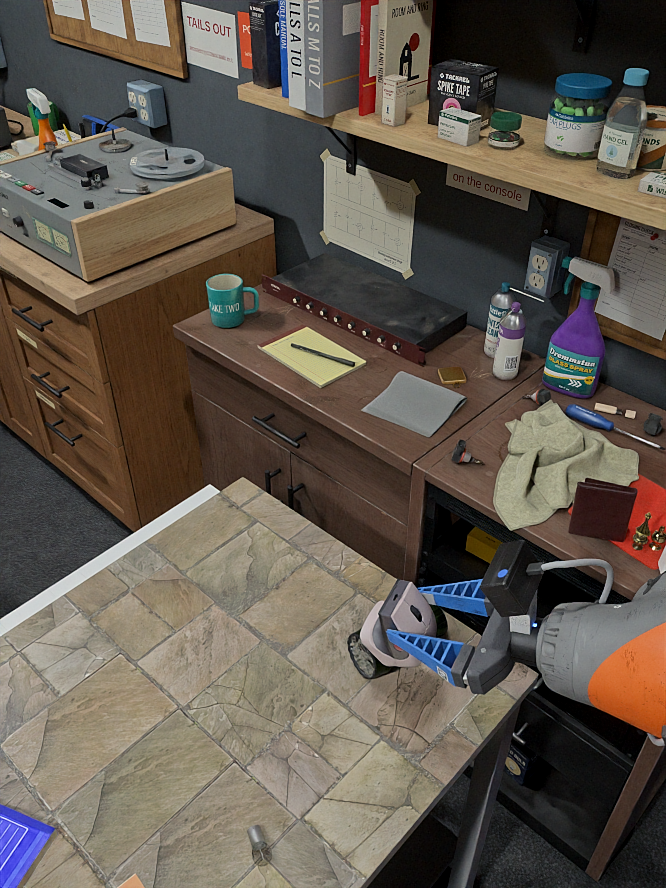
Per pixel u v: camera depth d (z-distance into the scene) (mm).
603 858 1558
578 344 1489
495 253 1658
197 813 934
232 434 1865
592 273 1413
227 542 1274
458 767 978
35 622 1151
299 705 1045
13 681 1074
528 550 828
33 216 1814
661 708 740
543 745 1522
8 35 2621
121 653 1109
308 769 976
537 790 1713
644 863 1644
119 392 1951
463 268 1737
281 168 1996
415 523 1479
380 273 1923
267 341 1706
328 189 1913
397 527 1569
